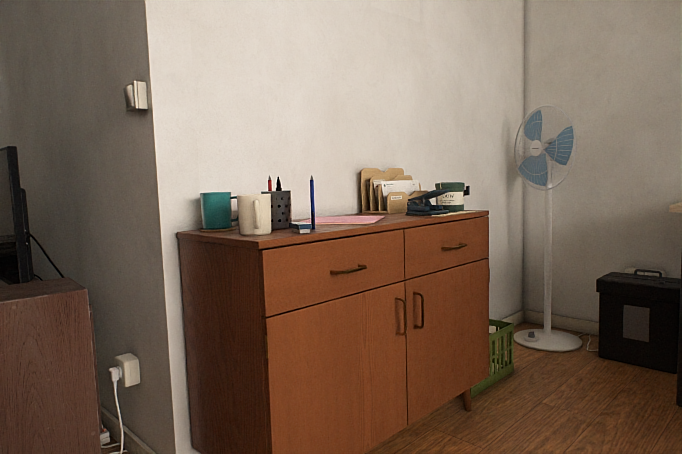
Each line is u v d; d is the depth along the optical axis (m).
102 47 1.456
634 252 2.410
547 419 1.702
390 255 1.333
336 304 1.194
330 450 1.203
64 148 1.813
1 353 1.070
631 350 2.151
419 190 1.875
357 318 1.251
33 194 2.204
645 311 2.097
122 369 1.458
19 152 2.323
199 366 1.281
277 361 1.072
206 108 1.358
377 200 1.750
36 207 2.187
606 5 2.400
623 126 2.394
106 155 1.513
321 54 1.651
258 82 1.476
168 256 1.300
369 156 1.846
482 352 1.723
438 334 1.519
